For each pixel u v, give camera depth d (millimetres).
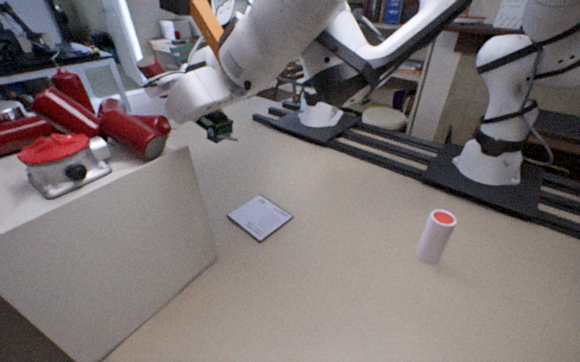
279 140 1144
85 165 393
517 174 837
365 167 965
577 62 582
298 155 1041
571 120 1470
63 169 369
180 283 572
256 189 872
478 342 492
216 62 560
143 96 4124
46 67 2155
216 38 410
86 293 412
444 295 567
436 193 840
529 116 701
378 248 670
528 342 490
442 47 1732
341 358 475
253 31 339
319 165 981
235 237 707
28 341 507
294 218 761
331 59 374
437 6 367
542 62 624
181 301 566
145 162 443
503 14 1378
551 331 505
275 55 354
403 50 377
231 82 435
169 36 4012
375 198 825
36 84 3627
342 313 539
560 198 770
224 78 432
